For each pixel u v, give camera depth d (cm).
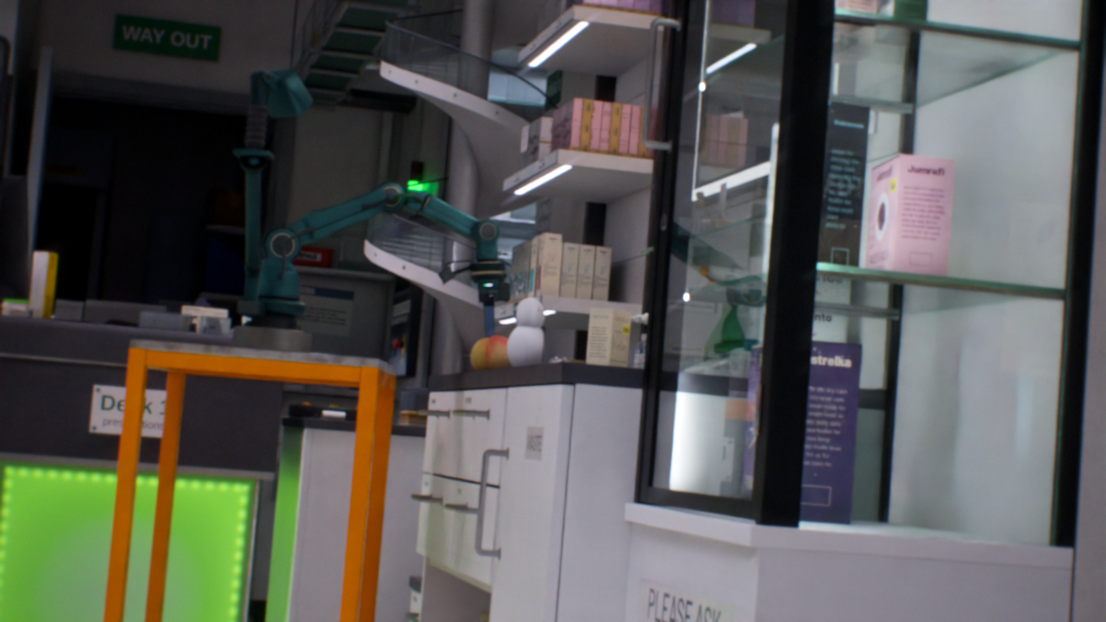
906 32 243.4
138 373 345.4
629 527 278.7
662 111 409.1
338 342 831.8
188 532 458.7
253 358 349.8
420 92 488.4
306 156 836.5
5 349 450.8
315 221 365.5
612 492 278.5
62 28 816.3
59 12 816.4
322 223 365.8
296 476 473.9
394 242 510.8
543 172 421.7
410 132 819.1
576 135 411.4
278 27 837.0
